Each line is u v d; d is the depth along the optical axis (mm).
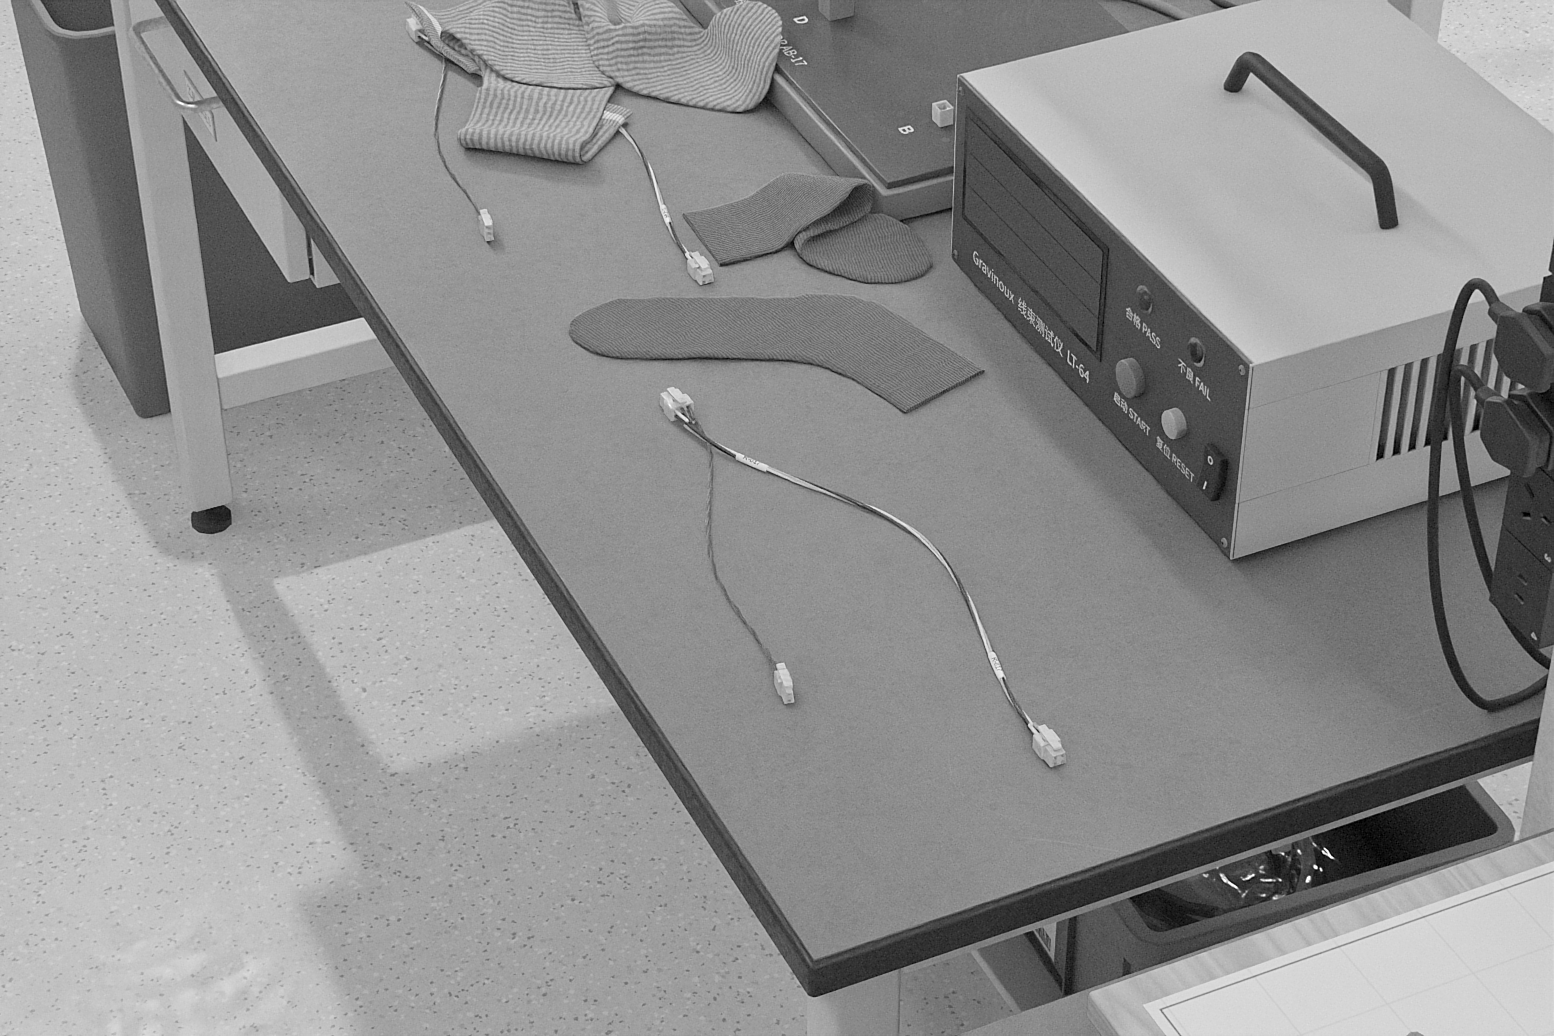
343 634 3099
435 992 2737
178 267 3028
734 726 1868
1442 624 1815
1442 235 1990
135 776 2946
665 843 2875
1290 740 1858
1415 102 2111
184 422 3129
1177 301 1945
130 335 3296
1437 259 1970
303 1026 2708
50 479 3289
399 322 2185
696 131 2374
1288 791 1825
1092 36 2409
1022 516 2019
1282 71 2143
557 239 2263
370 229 2274
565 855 2864
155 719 3006
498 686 3040
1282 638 1927
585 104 2381
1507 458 1665
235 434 3348
